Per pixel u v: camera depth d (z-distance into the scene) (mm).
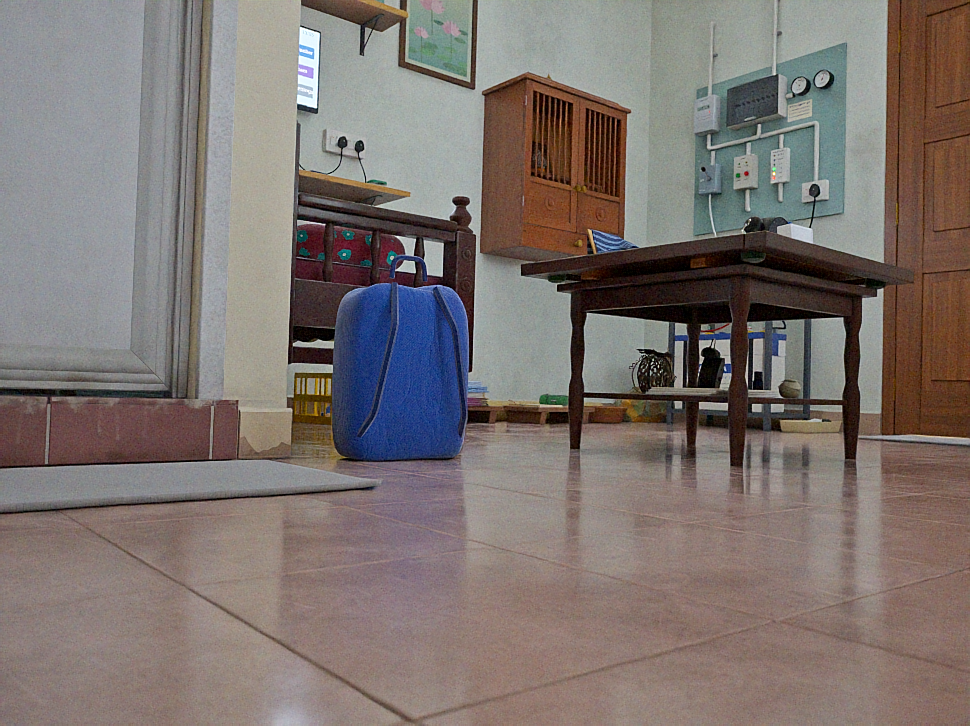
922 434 3622
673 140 4754
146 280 1609
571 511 1081
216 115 1628
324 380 3556
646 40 4891
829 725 399
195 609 568
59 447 1450
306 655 479
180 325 1627
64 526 866
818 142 4020
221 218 1633
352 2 3454
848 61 3953
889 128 3787
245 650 484
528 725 388
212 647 488
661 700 425
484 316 4111
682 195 4688
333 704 407
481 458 1858
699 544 871
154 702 403
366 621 551
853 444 2164
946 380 3558
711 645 521
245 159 1680
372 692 424
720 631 552
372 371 1695
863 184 3871
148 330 1610
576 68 4523
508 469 1622
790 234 1952
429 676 450
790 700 430
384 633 526
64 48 1527
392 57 3779
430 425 1760
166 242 1631
